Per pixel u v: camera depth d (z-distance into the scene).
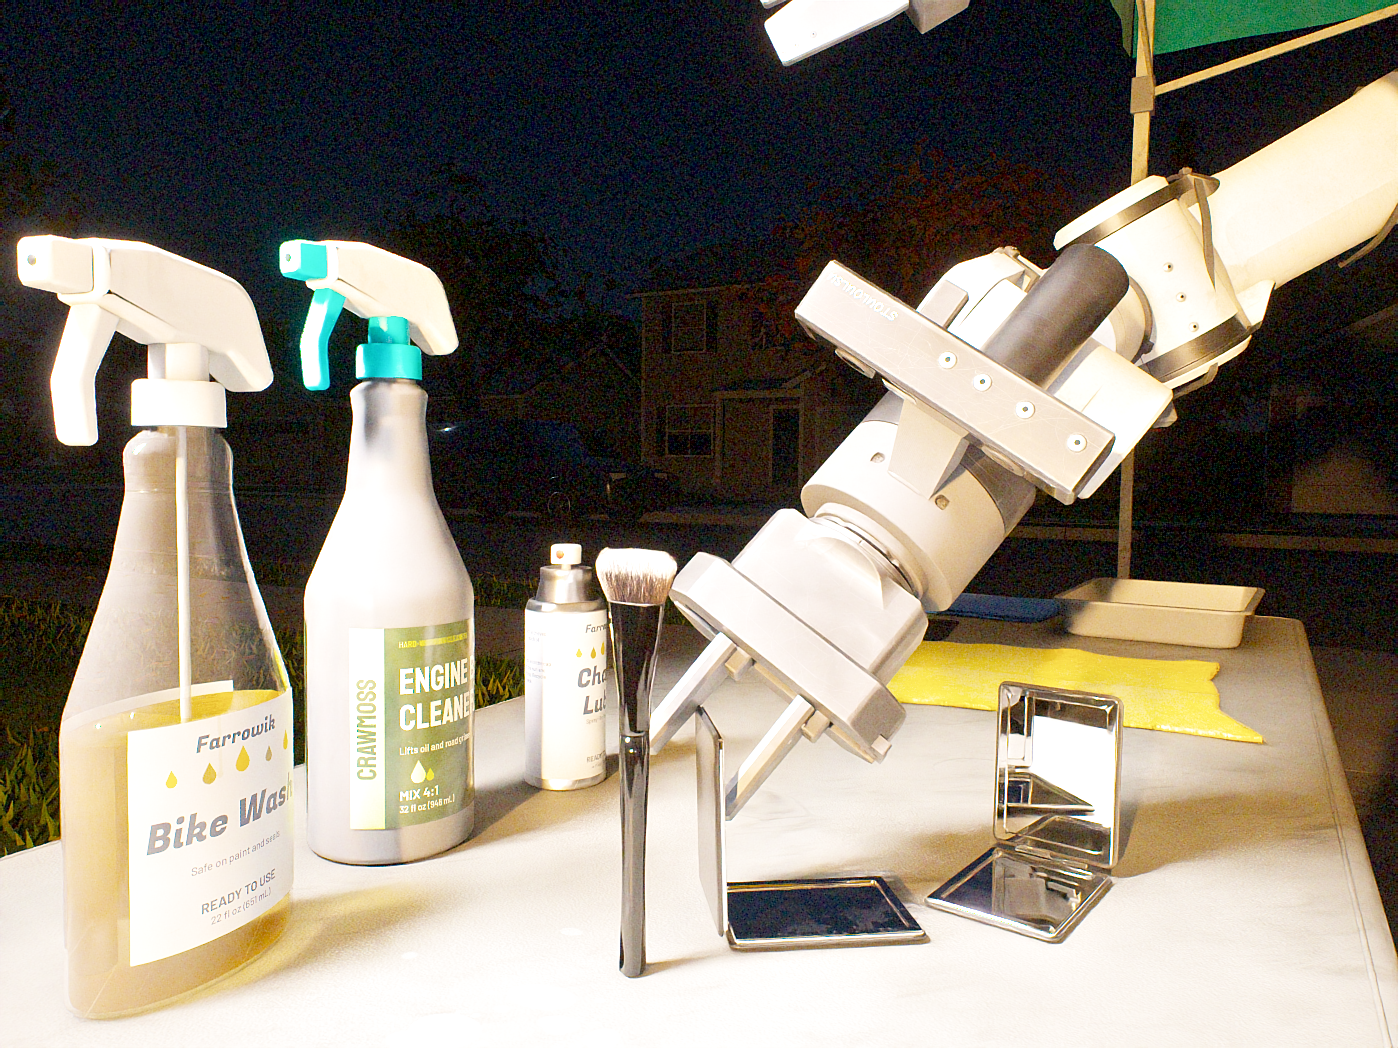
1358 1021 0.382
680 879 0.499
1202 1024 0.377
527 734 0.642
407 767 0.511
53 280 0.345
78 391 0.355
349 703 0.506
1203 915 0.468
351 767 0.507
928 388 0.374
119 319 0.369
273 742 0.418
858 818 0.588
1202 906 0.478
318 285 0.500
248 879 0.405
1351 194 0.654
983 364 0.368
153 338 0.385
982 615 1.367
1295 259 0.677
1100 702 0.506
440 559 0.525
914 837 0.559
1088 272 0.450
